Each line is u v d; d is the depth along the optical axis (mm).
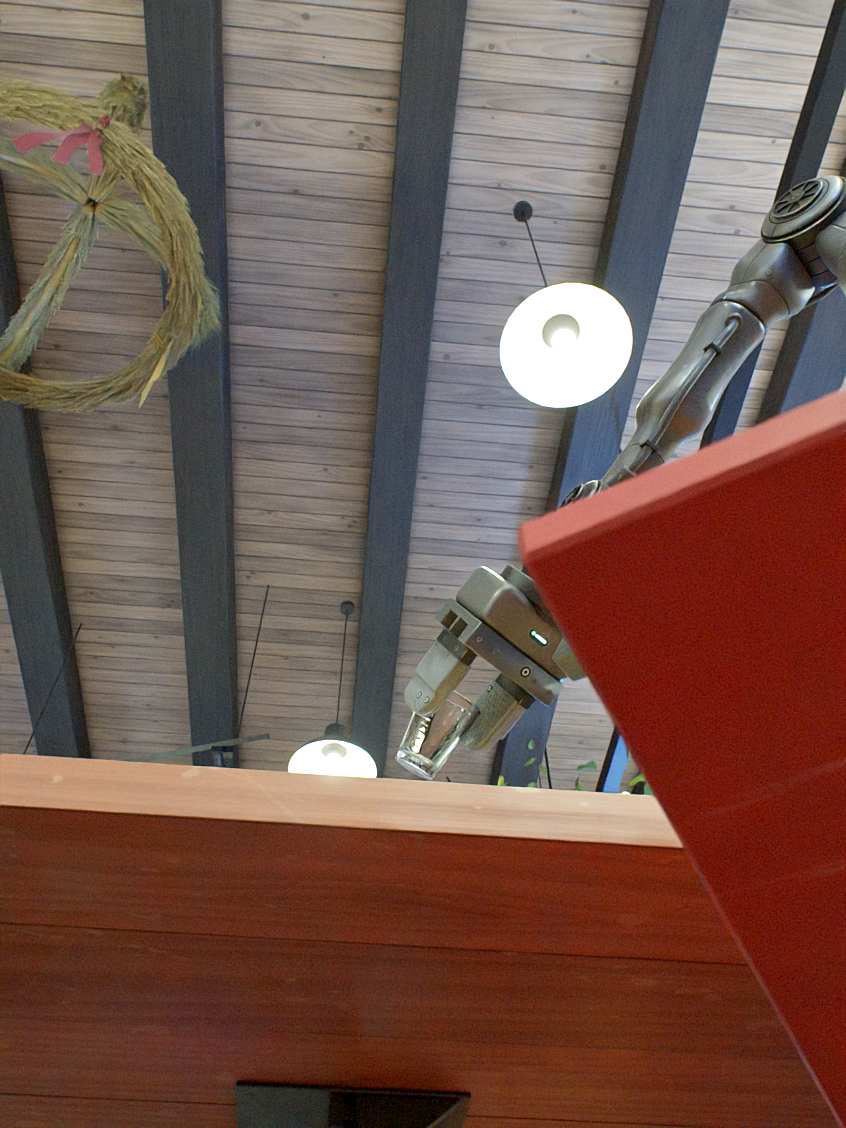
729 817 219
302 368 4469
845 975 257
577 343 2842
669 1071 516
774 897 237
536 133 3865
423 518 4959
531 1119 549
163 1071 518
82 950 450
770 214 762
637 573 178
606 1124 552
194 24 3453
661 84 3564
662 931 440
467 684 5645
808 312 4137
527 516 4949
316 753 4189
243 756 6013
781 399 4346
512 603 668
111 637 5440
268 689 5674
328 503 4906
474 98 3790
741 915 241
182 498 4638
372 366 4462
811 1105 538
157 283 4233
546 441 4691
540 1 3593
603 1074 518
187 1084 526
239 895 425
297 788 411
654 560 176
